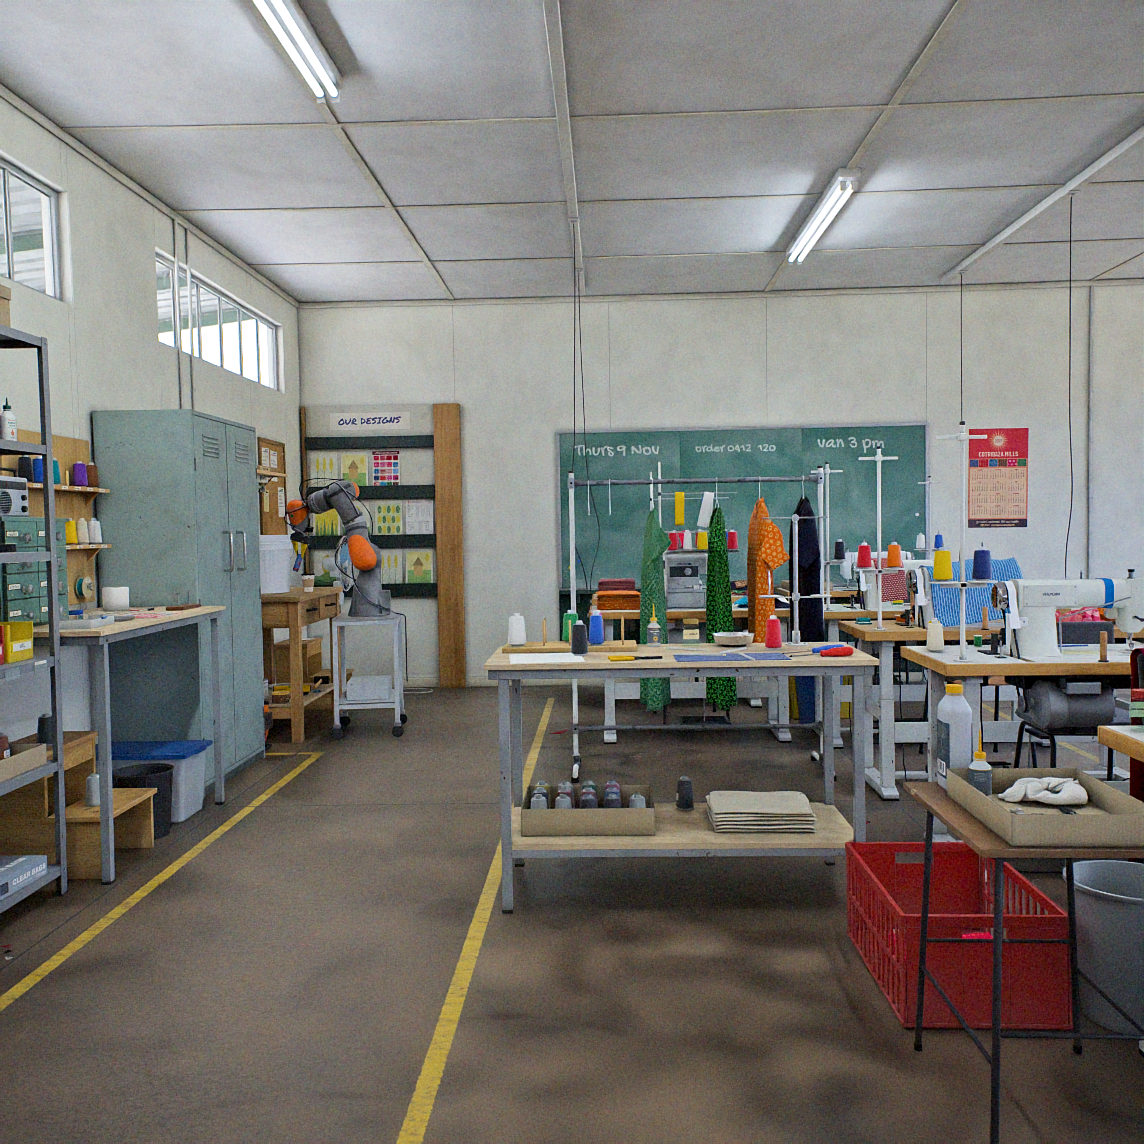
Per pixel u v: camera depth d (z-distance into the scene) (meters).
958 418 8.153
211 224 6.181
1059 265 7.580
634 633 8.282
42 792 3.864
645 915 3.389
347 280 7.579
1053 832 2.003
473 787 5.097
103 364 5.081
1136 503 8.137
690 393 8.211
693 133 4.871
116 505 4.938
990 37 3.999
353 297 8.128
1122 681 3.747
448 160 5.164
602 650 3.668
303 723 6.309
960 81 4.382
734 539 6.005
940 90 4.465
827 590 5.840
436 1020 2.699
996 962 2.035
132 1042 2.629
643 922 3.330
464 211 5.986
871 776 4.969
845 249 6.964
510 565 8.310
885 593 5.958
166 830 4.392
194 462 4.942
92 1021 2.748
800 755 5.678
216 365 6.679
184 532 4.933
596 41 3.943
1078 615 4.712
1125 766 5.341
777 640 3.627
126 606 4.699
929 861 2.469
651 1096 2.326
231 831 4.437
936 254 7.171
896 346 8.146
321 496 6.566
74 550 4.744
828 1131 2.189
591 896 3.570
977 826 2.142
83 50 3.981
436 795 4.958
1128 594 3.779
